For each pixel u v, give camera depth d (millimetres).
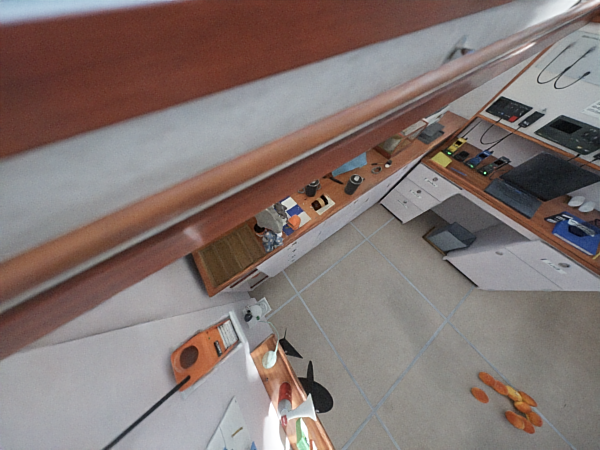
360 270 1610
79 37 66
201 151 139
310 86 153
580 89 830
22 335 163
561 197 1108
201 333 375
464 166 1256
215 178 119
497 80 1115
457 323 1390
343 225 1725
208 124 126
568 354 1286
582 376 1223
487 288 1420
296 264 1642
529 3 285
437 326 1381
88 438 205
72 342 241
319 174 284
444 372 1238
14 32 58
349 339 1341
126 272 182
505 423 1109
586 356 1279
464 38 240
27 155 85
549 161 964
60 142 85
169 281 581
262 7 90
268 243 742
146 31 74
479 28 251
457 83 349
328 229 1300
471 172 1225
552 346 1311
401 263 1641
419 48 204
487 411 1137
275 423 606
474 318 1407
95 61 72
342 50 138
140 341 332
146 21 72
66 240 93
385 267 1623
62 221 117
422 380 1217
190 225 187
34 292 147
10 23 57
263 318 1343
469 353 1292
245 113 136
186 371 339
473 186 1127
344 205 903
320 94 167
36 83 68
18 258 88
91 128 87
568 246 917
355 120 164
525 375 1227
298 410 538
